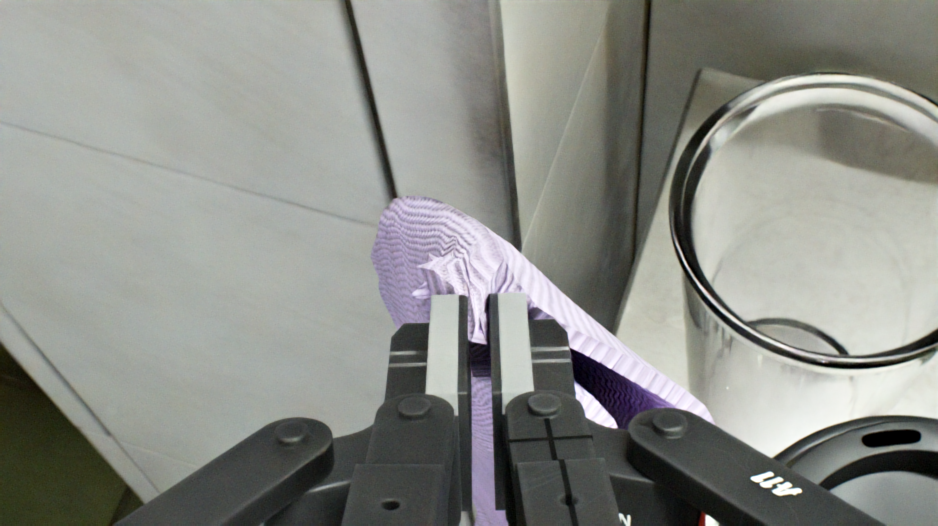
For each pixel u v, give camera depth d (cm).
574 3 44.9
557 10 42.7
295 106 42.7
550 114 45.9
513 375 22.2
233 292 58.9
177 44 41.9
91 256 61.1
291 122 43.7
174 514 19.0
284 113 43.3
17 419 134.8
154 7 40.5
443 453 20.1
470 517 77.0
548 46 42.8
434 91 39.1
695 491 19.3
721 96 56.6
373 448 20.3
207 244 55.2
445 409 21.2
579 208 57.5
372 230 48.8
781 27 58.6
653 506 20.3
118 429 86.5
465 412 21.9
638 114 69.2
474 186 43.1
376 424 20.9
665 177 55.2
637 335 52.1
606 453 20.8
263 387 68.9
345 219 48.9
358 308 55.5
